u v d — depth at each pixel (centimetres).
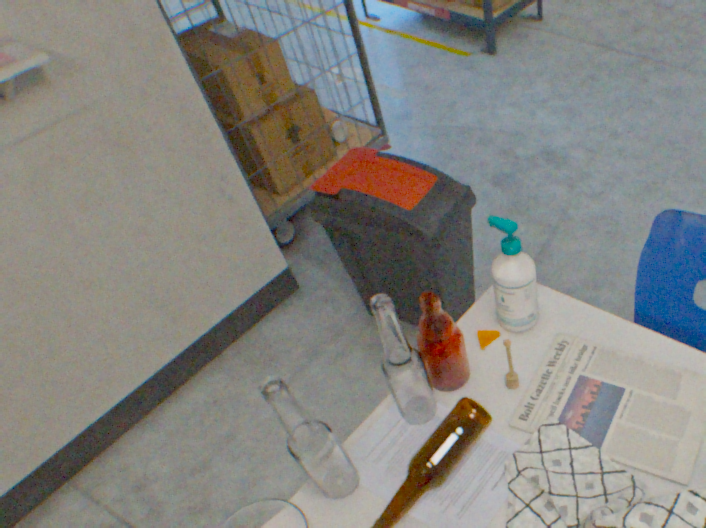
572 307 107.3
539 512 83.9
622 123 276.9
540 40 324.3
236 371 193.9
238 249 187.8
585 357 99.9
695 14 341.6
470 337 103.3
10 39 121.8
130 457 175.6
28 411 154.4
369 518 84.0
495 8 306.5
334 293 214.1
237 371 193.9
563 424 92.2
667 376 97.5
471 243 188.9
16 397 150.6
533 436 90.8
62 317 152.1
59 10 126.6
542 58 312.7
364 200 162.4
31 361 150.1
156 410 185.2
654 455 89.0
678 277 122.1
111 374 169.3
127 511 165.7
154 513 165.3
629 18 339.0
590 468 87.9
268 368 194.6
